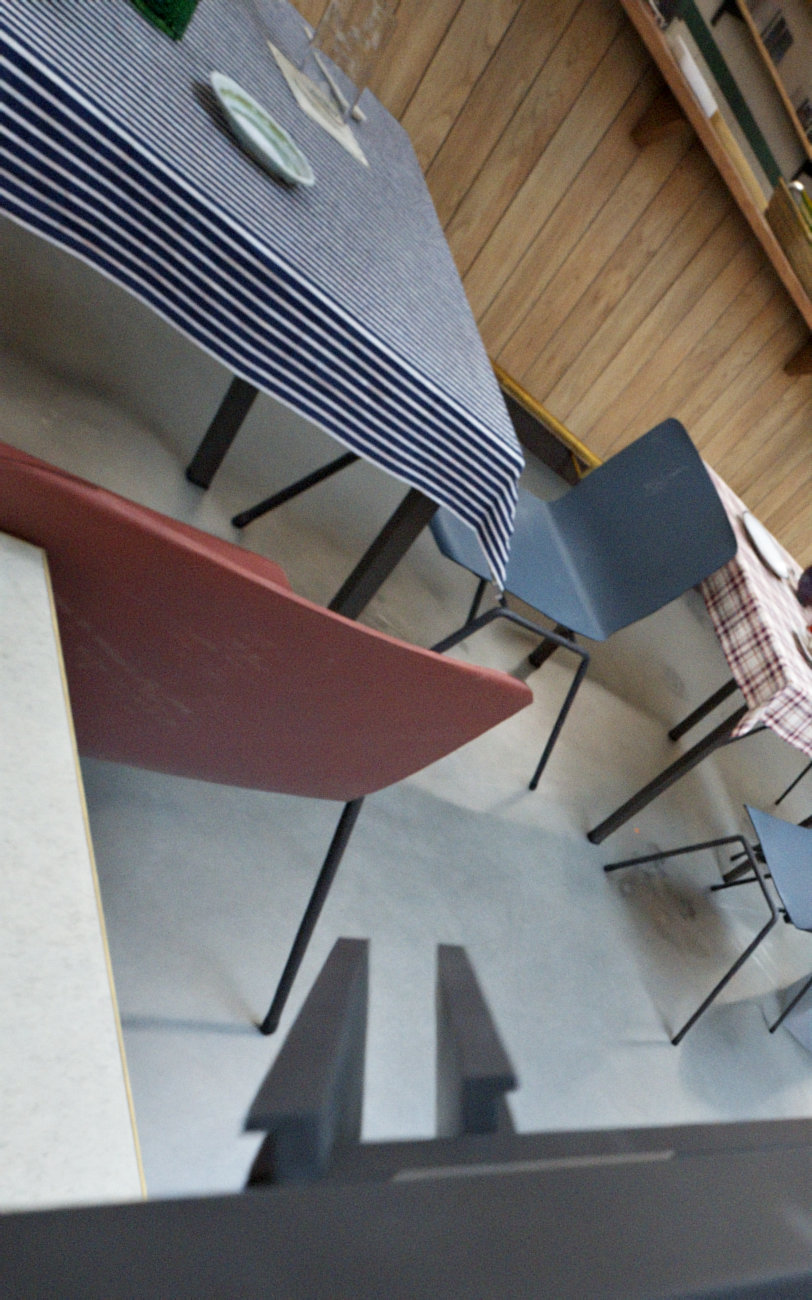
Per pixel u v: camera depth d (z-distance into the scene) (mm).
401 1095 1246
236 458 1546
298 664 560
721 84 3688
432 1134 1262
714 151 2008
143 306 1514
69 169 640
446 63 1821
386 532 1065
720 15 3472
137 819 1091
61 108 611
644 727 2541
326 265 801
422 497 1025
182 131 696
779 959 2635
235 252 722
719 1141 71
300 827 1304
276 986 1153
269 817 1264
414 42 1774
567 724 2152
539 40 1840
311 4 1674
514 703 697
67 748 397
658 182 2164
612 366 2562
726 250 2373
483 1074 64
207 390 1560
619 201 2171
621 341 2502
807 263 2425
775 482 3197
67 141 626
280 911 1210
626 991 1854
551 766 1999
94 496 409
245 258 728
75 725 590
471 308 2278
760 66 3684
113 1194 336
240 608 494
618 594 1609
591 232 2213
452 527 1294
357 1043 91
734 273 2439
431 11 1741
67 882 372
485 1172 51
